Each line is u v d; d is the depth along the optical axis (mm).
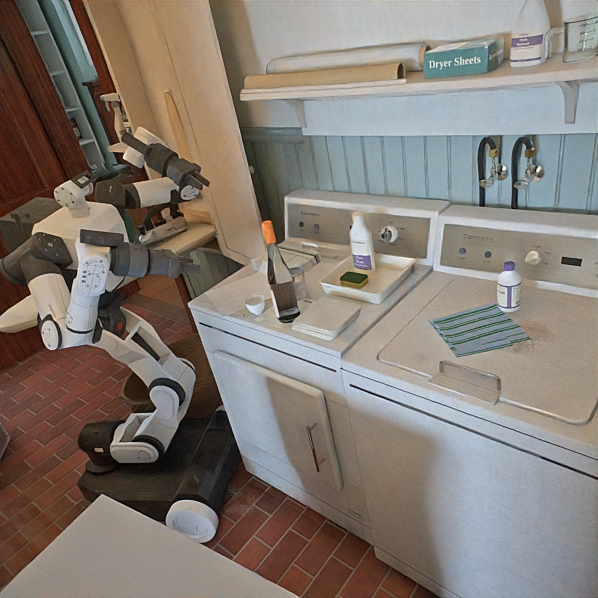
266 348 1694
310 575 1910
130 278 2242
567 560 1269
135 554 1104
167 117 2493
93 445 2232
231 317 1728
